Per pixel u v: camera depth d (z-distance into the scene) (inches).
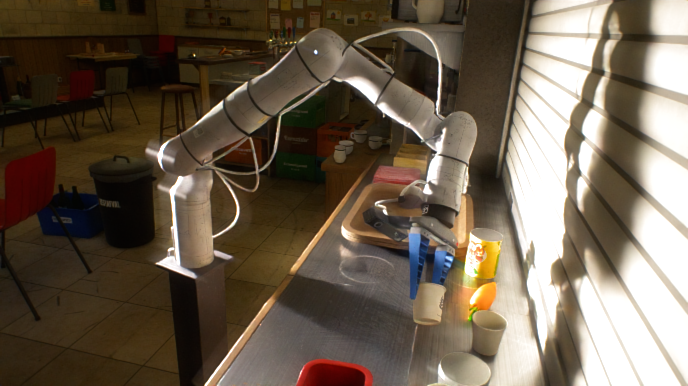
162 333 89.71
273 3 380.09
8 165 83.55
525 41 67.83
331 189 93.43
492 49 69.34
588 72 32.30
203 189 44.37
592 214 26.87
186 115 289.29
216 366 51.44
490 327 34.96
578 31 36.57
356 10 366.62
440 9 78.71
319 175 176.92
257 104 37.22
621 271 21.66
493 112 72.30
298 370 31.38
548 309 34.31
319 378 29.01
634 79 23.68
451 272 44.97
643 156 20.87
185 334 49.18
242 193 163.90
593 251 25.98
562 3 44.10
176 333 49.95
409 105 35.74
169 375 79.29
